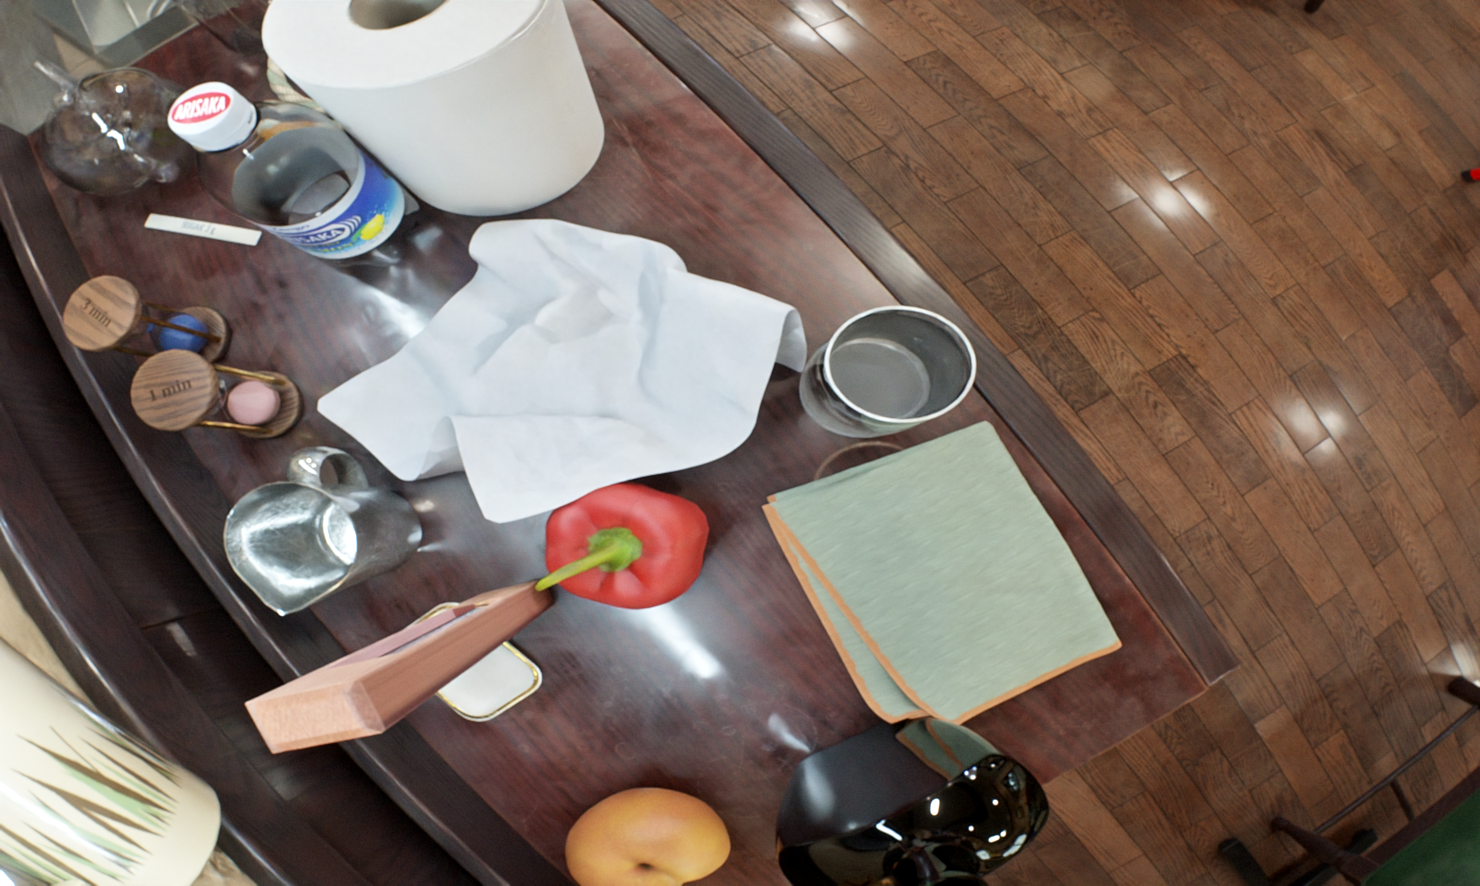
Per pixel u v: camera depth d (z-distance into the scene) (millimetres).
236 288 532
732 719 521
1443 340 1399
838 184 534
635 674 522
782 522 520
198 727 358
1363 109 1419
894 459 525
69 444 440
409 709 261
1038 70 1418
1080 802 1363
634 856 444
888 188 1407
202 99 312
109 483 456
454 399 511
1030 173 1408
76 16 543
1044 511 519
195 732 353
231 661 447
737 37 1419
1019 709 521
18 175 494
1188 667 522
